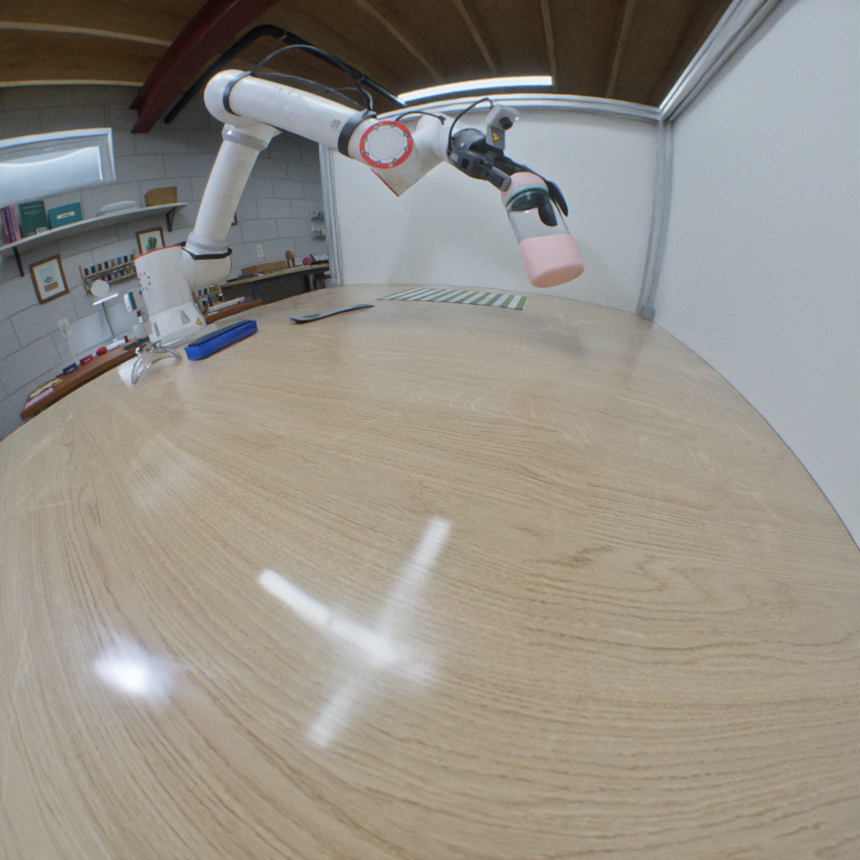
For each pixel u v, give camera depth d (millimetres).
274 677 78
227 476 169
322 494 156
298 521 140
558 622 92
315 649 89
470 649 88
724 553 96
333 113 255
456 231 820
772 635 52
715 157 202
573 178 562
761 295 195
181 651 79
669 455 167
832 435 95
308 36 565
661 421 204
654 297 619
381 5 435
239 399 260
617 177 497
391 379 276
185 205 1213
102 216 785
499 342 369
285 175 1896
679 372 306
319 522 140
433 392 250
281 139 1653
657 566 102
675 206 415
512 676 78
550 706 67
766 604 65
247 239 1894
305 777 50
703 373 312
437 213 806
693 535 111
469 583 111
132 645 75
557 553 118
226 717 63
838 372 86
